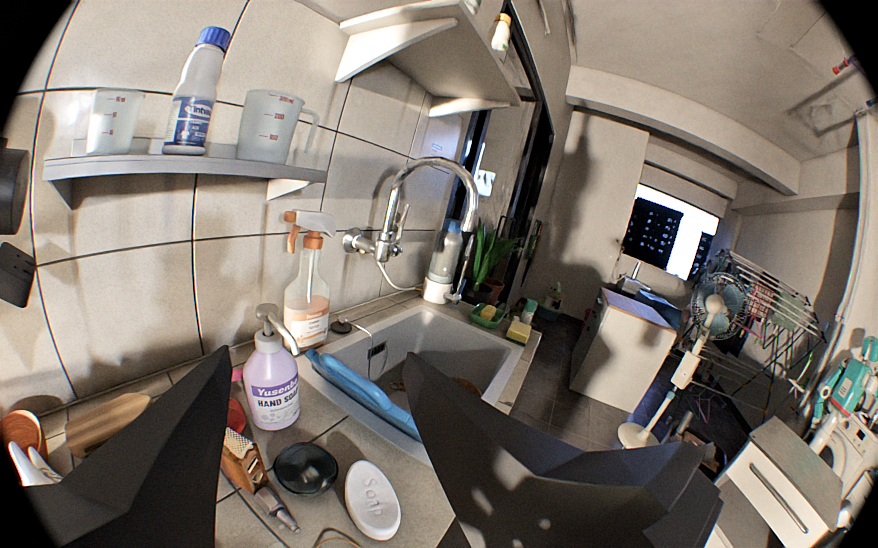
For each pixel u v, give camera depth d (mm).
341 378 339
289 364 290
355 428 344
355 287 679
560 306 3570
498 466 51
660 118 1942
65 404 103
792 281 1484
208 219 301
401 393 787
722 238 3279
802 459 232
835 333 543
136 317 226
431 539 216
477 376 757
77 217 117
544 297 3873
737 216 2833
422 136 683
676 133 1991
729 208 3117
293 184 344
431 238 945
